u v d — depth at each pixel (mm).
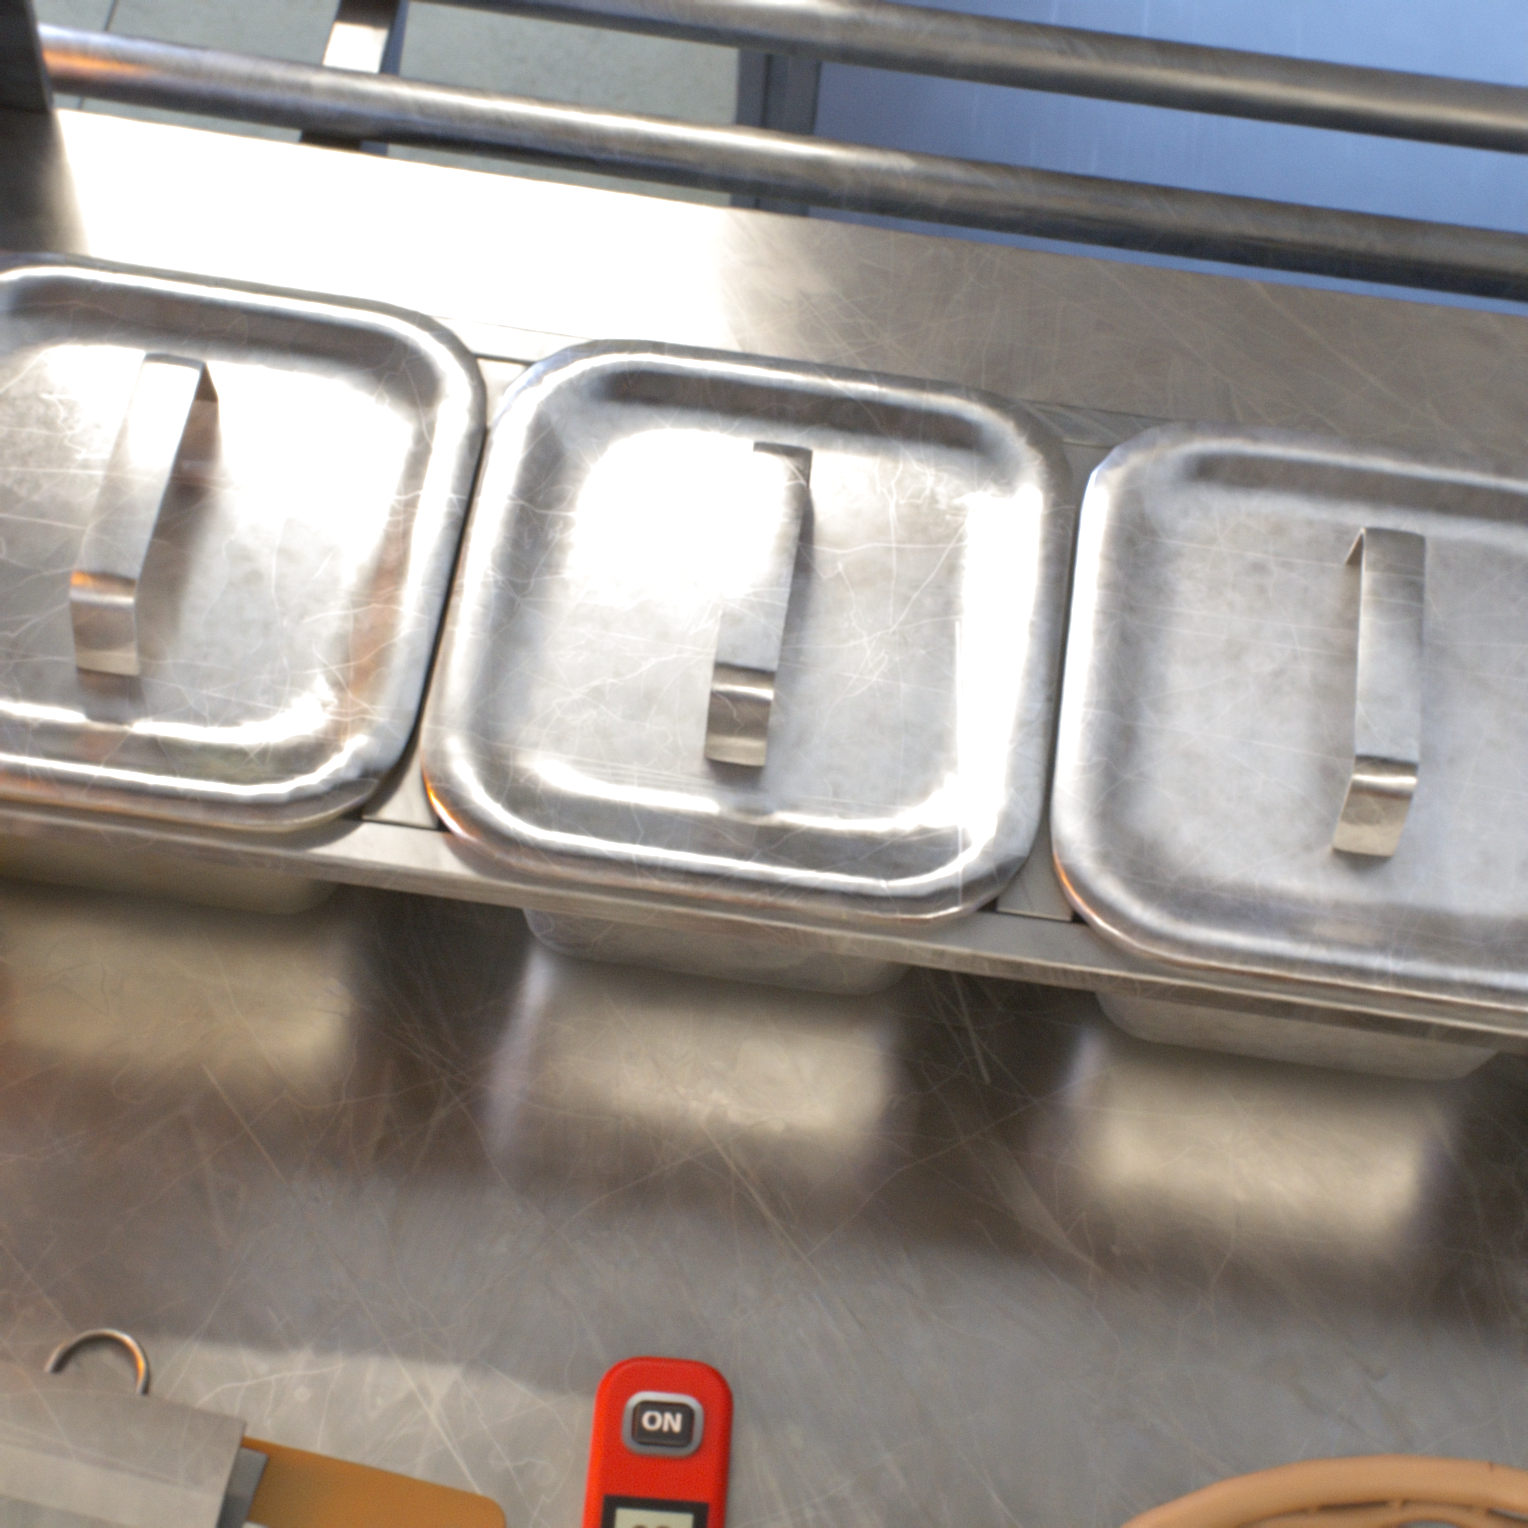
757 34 1195
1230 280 1025
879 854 779
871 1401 810
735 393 852
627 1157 843
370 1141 841
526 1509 790
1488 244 1148
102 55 1157
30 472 825
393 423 842
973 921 774
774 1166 844
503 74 2280
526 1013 864
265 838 774
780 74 1402
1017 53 1190
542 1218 832
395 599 807
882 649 812
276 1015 859
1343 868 785
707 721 781
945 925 773
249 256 1004
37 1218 824
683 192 2230
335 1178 835
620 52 2299
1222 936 768
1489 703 815
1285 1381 820
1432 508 848
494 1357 810
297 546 818
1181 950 765
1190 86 1190
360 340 854
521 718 794
